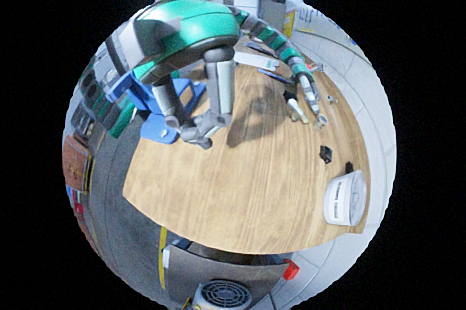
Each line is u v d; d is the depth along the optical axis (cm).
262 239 13.7
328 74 28.4
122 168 107.6
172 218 15.1
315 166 18.5
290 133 21.6
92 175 93.8
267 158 19.5
